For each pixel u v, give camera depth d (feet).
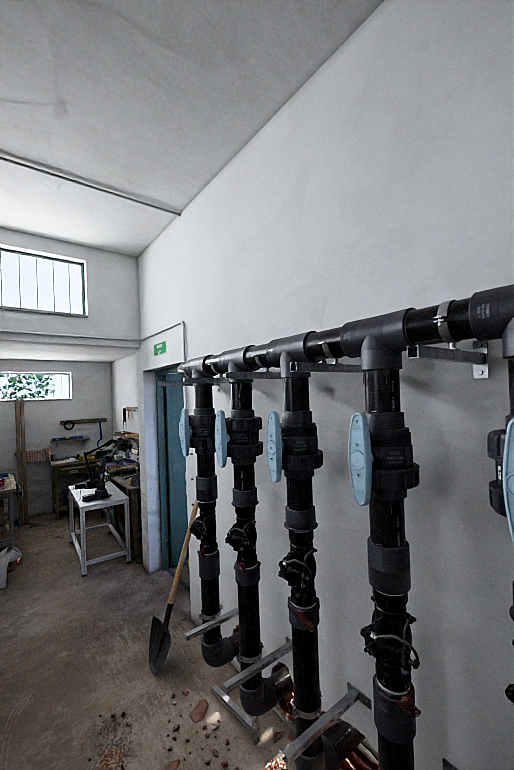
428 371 3.951
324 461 5.242
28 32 4.499
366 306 4.588
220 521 7.757
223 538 7.669
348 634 4.955
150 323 10.943
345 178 4.811
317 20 4.476
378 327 3.490
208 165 7.204
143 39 4.637
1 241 9.449
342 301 4.902
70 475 18.828
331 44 4.791
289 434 4.528
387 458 3.425
